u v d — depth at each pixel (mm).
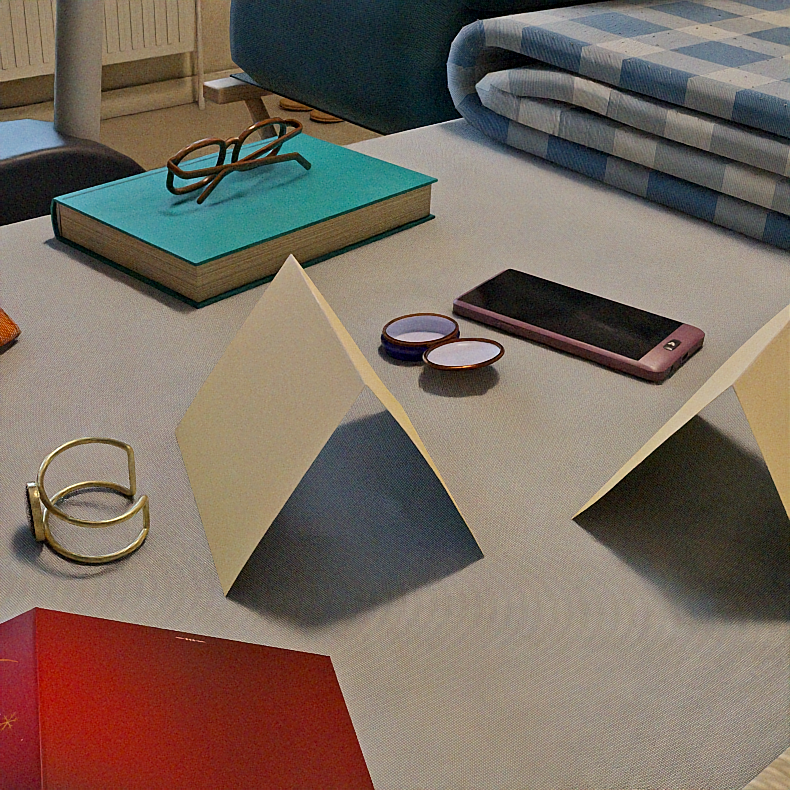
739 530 572
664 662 488
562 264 844
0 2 2568
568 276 826
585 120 983
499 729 452
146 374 679
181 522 558
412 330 736
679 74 912
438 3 1265
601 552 552
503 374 698
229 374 595
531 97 1032
